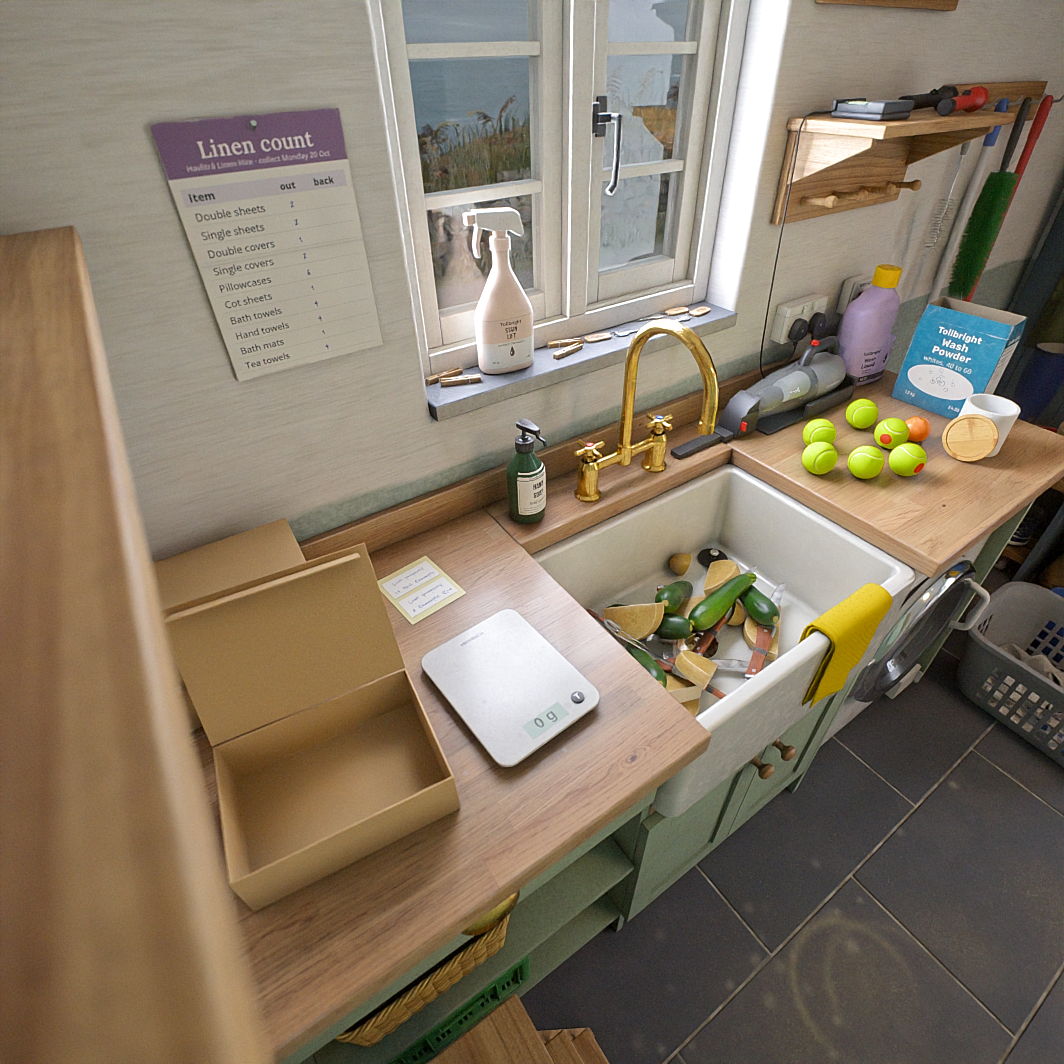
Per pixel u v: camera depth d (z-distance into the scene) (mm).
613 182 1032
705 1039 1207
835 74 1110
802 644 929
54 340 336
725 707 844
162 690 149
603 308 1204
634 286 1248
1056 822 1523
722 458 1308
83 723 138
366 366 891
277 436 869
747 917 1381
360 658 741
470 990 949
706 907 1400
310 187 721
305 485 937
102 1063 90
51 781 127
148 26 571
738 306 1305
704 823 1224
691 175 1180
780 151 1135
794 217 1229
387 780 723
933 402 1402
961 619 2080
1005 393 2301
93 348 327
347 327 838
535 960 1212
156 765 130
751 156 1133
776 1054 1184
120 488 218
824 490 1176
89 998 97
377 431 960
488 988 1050
